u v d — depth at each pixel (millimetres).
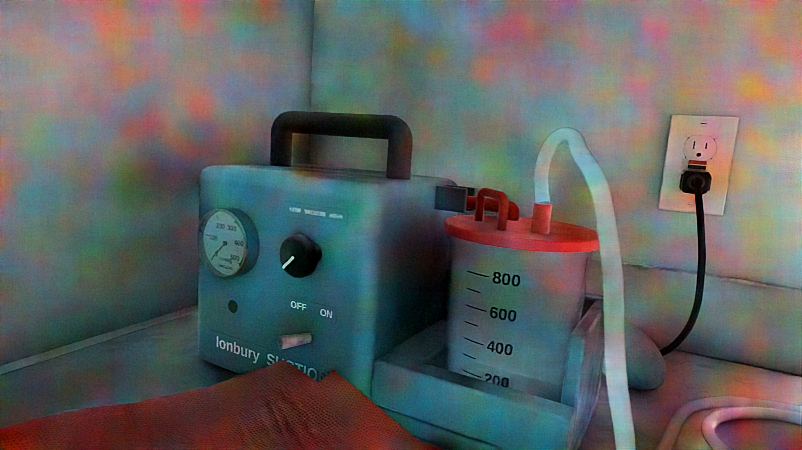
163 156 624
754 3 587
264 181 443
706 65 614
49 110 502
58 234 525
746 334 615
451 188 469
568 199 700
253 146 758
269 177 443
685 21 618
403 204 428
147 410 392
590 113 676
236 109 719
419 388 399
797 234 594
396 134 459
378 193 398
